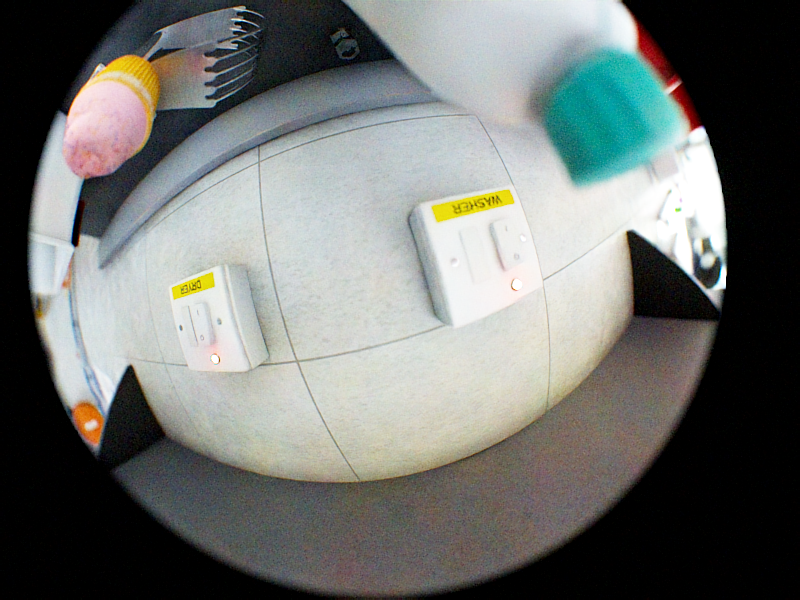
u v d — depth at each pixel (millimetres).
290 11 75
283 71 146
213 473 88
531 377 142
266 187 166
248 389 142
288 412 140
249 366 116
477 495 70
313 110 155
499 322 151
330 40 125
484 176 167
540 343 147
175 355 143
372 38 133
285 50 119
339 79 161
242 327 125
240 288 139
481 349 148
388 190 165
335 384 145
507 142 173
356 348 149
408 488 106
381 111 176
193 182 170
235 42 82
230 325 115
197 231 162
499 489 65
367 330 151
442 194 164
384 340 150
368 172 167
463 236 120
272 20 78
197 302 116
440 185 165
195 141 156
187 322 112
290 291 155
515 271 118
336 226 161
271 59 123
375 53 155
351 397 143
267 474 123
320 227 161
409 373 146
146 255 159
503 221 117
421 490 99
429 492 94
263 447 131
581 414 90
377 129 173
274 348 149
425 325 151
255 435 134
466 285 118
